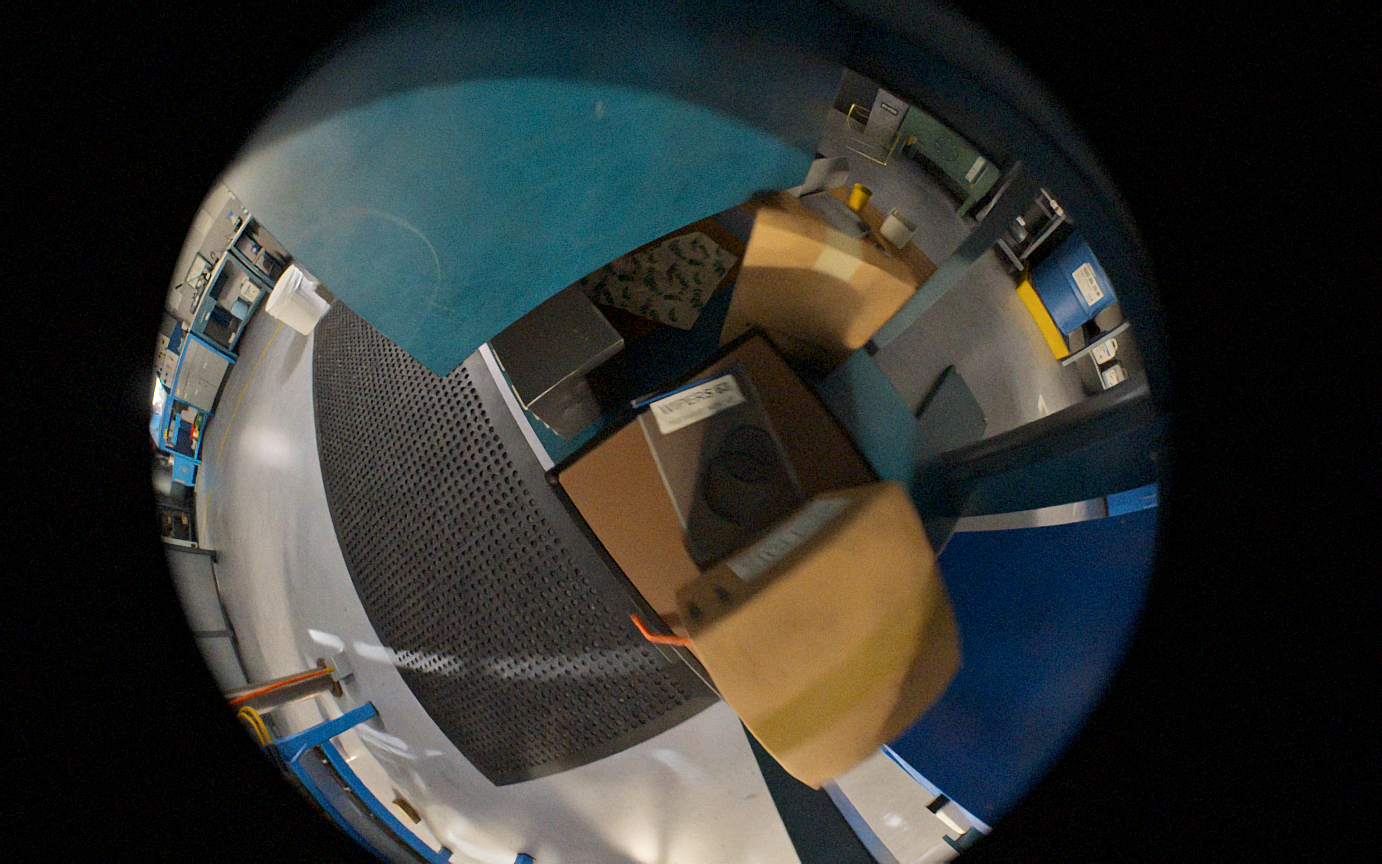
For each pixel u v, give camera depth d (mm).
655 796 516
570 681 635
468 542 726
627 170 237
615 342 383
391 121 72
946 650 135
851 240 298
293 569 632
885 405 563
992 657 226
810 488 315
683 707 620
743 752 572
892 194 1204
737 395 338
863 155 1338
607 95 151
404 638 626
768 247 328
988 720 132
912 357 895
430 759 479
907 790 401
